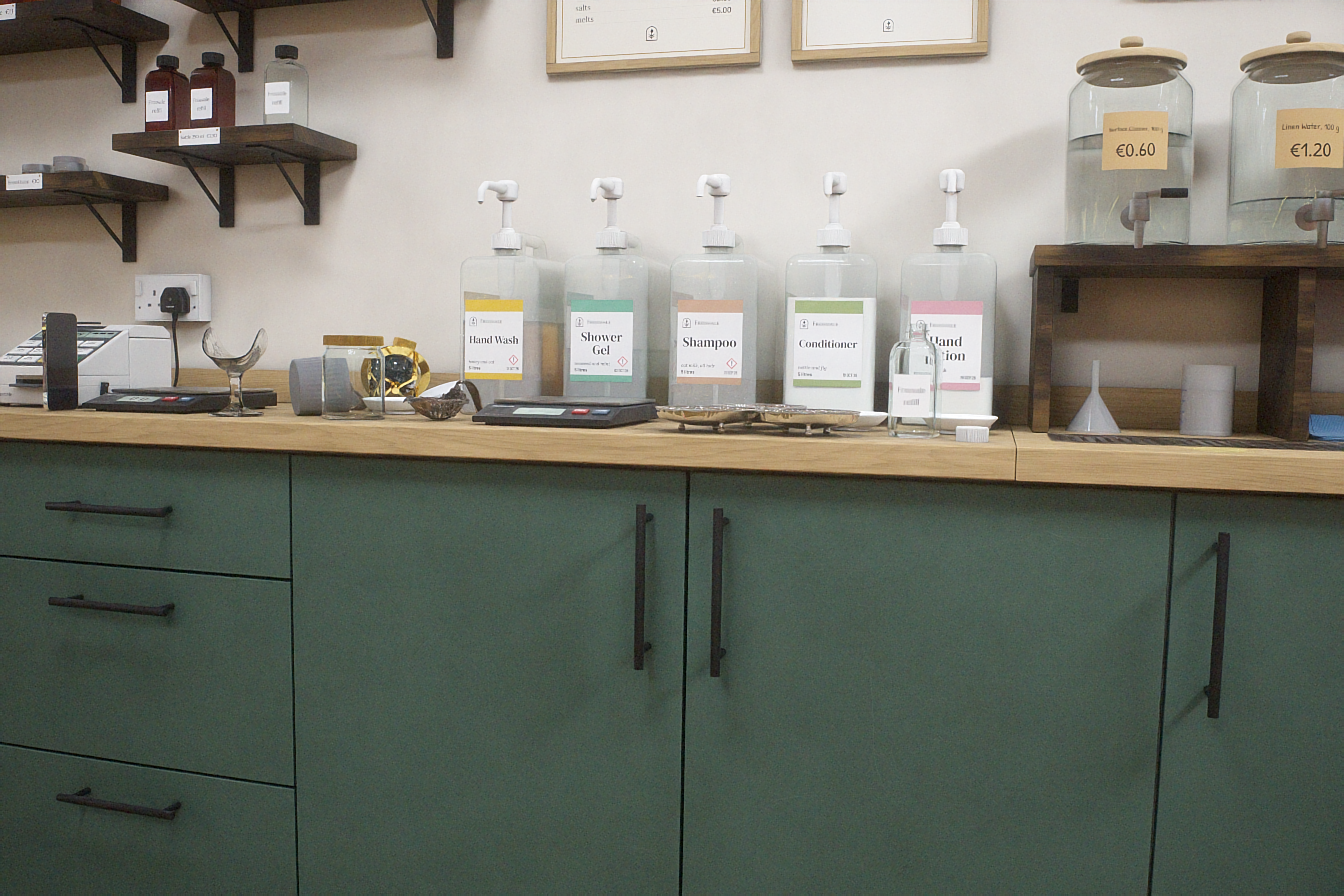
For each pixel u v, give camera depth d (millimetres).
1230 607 1258
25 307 2270
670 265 1914
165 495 1616
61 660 1687
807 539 1379
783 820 1411
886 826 1377
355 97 2044
